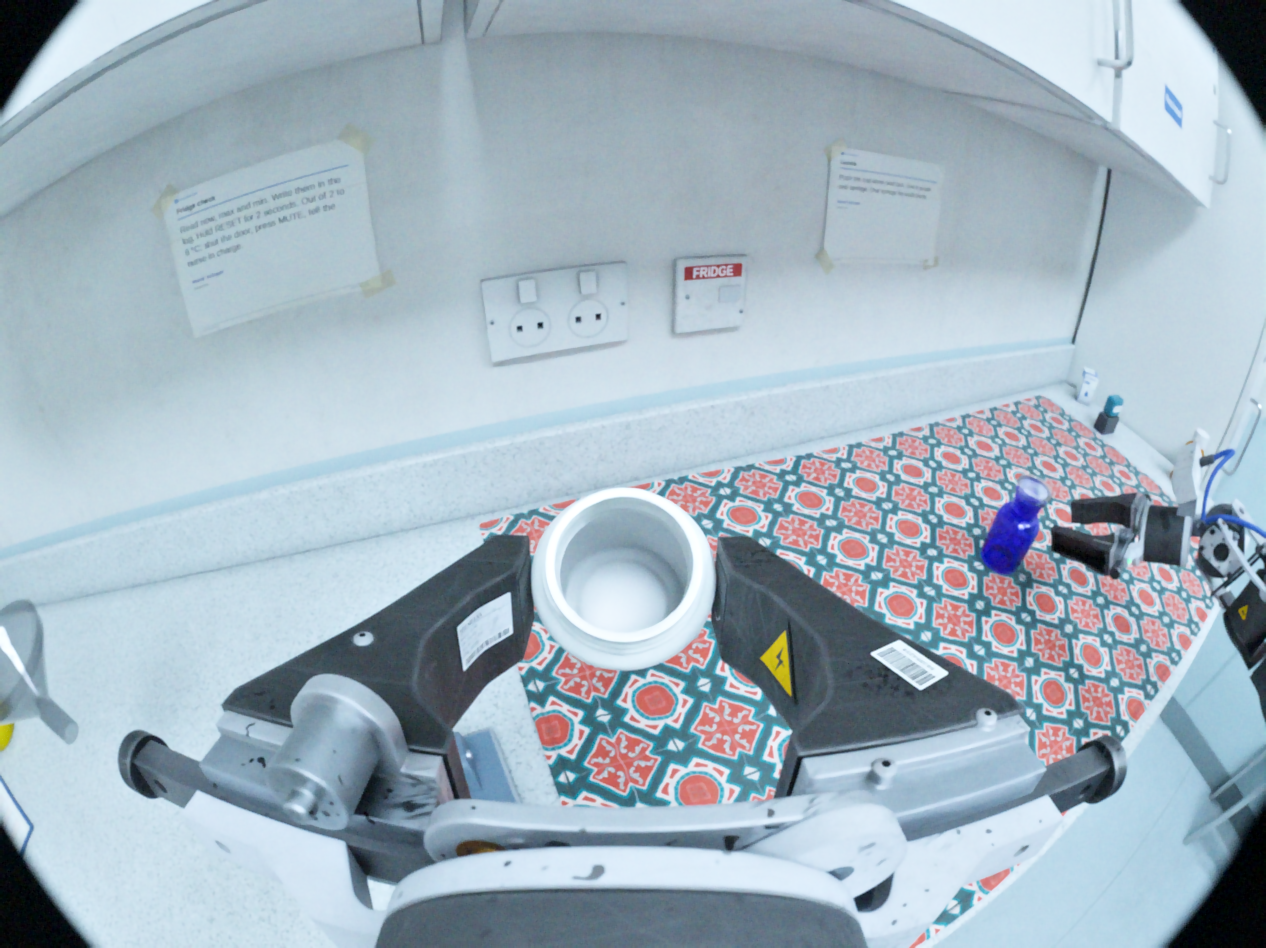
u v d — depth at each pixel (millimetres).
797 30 320
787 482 654
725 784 358
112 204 289
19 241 238
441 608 102
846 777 62
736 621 121
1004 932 679
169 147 292
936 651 440
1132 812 797
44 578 408
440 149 405
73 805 232
